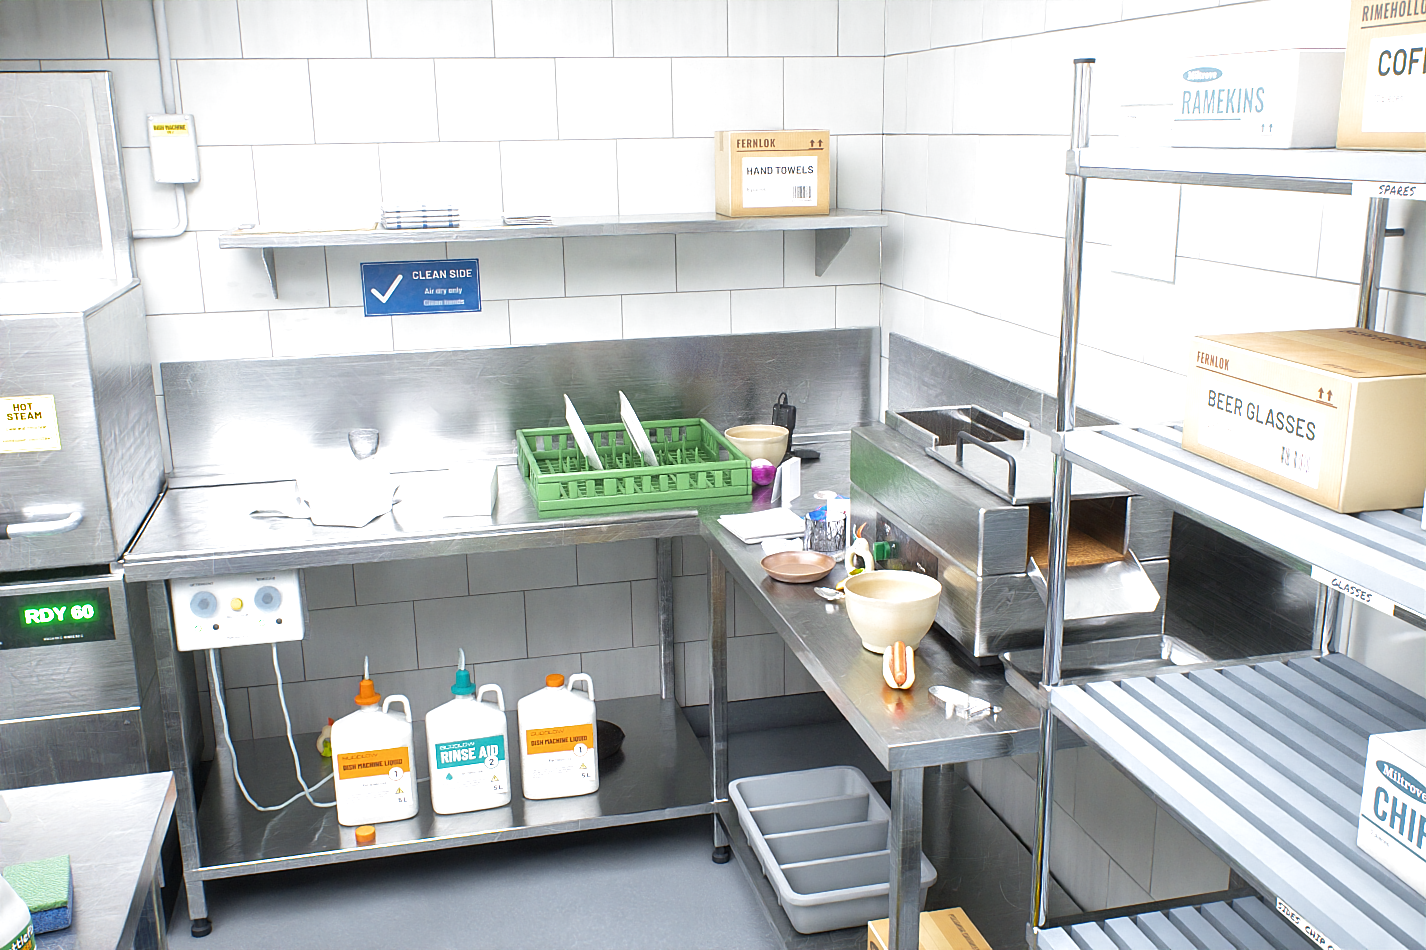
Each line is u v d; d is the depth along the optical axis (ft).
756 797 10.357
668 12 11.342
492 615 12.301
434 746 10.389
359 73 10.895
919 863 6.564
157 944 6.064
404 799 10.420
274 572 9.456
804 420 12.470
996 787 10.685
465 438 11.771
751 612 12.902
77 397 8.713
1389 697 5.932
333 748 10.234
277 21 10.659
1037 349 9.444
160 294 10.958
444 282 11.447
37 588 8.982
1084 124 5.445
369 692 10.312
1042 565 7.024
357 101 10.943
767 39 11.591
